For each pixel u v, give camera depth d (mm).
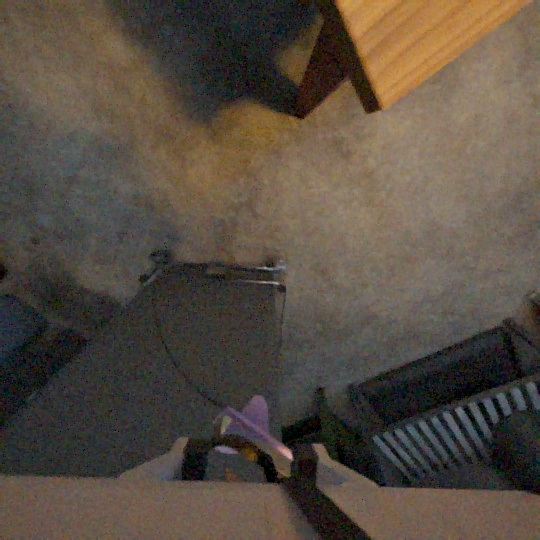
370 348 1253
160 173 873
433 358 1234
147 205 927
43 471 328
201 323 628
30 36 704
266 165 856
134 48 714
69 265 1052
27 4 673
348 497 70
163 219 952
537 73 727
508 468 1161
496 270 1035
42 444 357
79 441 362
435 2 123
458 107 769
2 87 762
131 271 1062
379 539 57
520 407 990
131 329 584
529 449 907
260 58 720
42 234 988
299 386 1398
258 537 55
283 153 837
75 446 356
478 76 733
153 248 1010
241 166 858
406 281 1066
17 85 759
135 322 607
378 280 1066
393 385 1377
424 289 1084
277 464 124
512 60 714
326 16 141
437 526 63
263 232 971
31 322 1129
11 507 58
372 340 1228
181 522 57
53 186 899
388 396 1422
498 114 776
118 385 448
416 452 1157
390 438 1106
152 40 705
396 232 963
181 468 100
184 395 440
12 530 52
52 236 991
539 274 1041
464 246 986
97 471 331
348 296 1107
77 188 901
